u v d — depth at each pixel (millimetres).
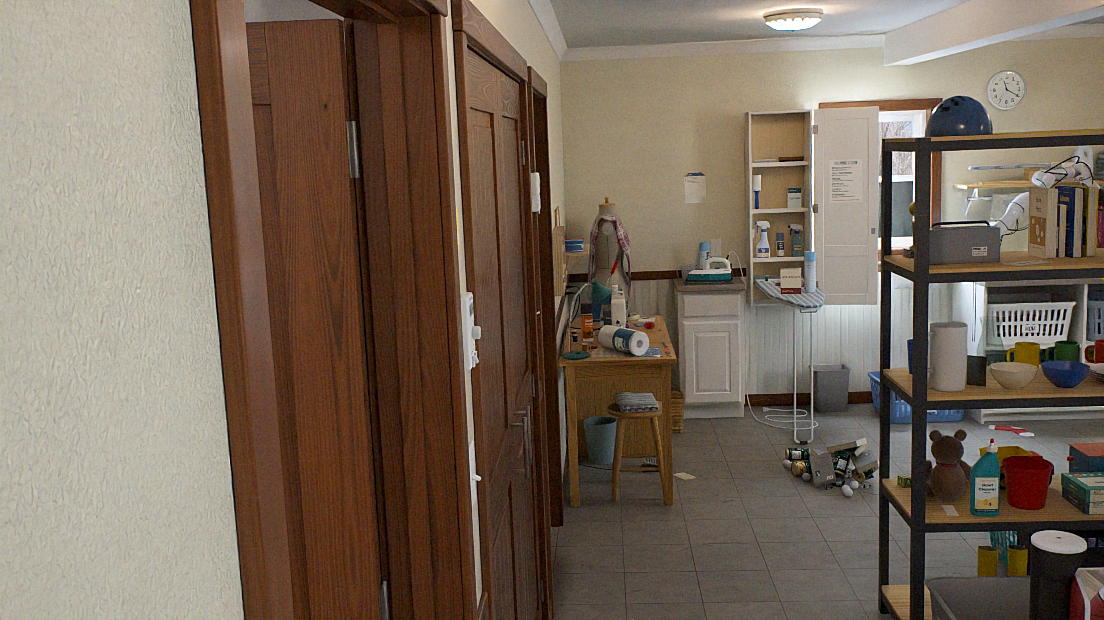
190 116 676
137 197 595
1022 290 6862
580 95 6843
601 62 6804
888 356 3852
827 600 4096
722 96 6796
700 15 5264
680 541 4759
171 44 649
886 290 3816
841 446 5464
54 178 506
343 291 1657
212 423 696
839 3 5008
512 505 2765
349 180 1632
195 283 675
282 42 1601
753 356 7044
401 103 1647
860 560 4465
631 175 6904
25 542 471
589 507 5252
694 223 6930
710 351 6676
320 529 1717
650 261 6984
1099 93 6667
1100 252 3627
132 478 578
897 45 6380
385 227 1689
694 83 6793
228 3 701
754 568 4428
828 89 6753
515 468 2884
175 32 656
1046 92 6684
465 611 1787
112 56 570
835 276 6691
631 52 6763
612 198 6934
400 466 1749
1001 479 3737
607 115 6853
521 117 3458
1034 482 3508
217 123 689
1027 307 6360
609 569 4479
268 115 1630
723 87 6787
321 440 1695
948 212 6831
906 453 5918
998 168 6560
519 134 3397
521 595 2941
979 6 4986
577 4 4658
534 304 3556
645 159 6883
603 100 6840
